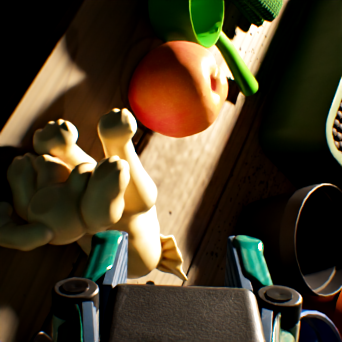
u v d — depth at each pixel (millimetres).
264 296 207
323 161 629
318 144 610
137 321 127
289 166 672
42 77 496
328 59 657
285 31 715
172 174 587
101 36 537
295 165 664
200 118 515
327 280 630
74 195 426
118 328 124
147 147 567
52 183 438
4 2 1124
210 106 511
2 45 1238
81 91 520
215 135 629
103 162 424
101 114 534
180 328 125
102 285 212
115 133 438
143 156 564
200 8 591
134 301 134
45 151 460
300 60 690
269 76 692
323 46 676
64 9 1083
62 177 447
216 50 635
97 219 418
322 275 638
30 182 450
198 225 608
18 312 473
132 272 491
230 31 651
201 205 612
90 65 528
